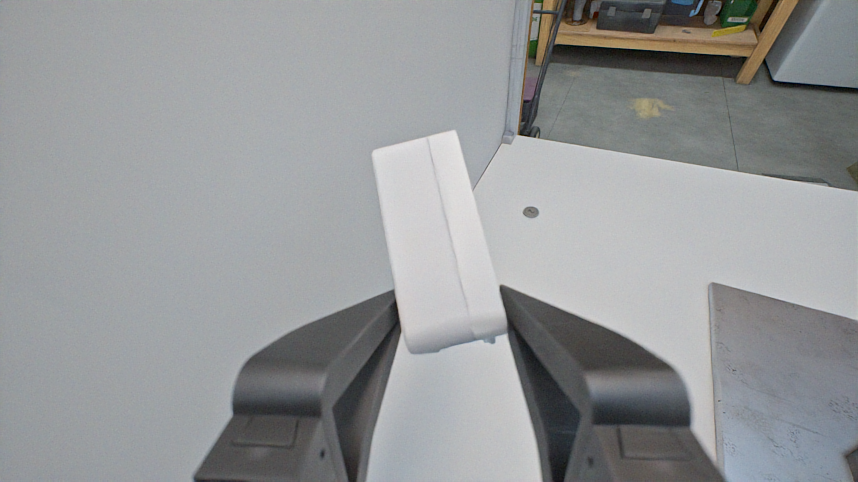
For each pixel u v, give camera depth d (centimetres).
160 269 15.4
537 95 173.0
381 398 11.1
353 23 22.0
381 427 33.5
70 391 13.6
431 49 31.9
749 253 43.8
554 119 215.8
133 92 12.8
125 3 11.9
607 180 55.7
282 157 19.8
